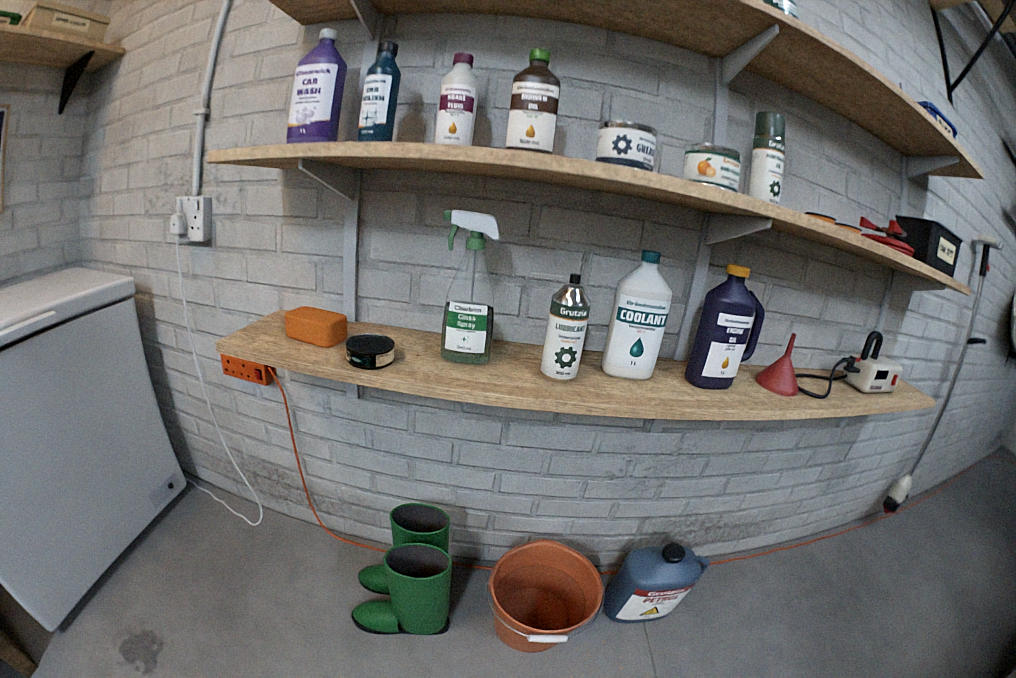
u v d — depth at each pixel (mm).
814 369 745
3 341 266
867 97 426
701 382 614
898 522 816
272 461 935
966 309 648
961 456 863
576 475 869
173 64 620
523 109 513
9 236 433
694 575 694
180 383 891
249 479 975
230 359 802
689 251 703
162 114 663
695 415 541
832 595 631
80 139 668
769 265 696
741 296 570
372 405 844
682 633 681
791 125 603
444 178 695
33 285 483
